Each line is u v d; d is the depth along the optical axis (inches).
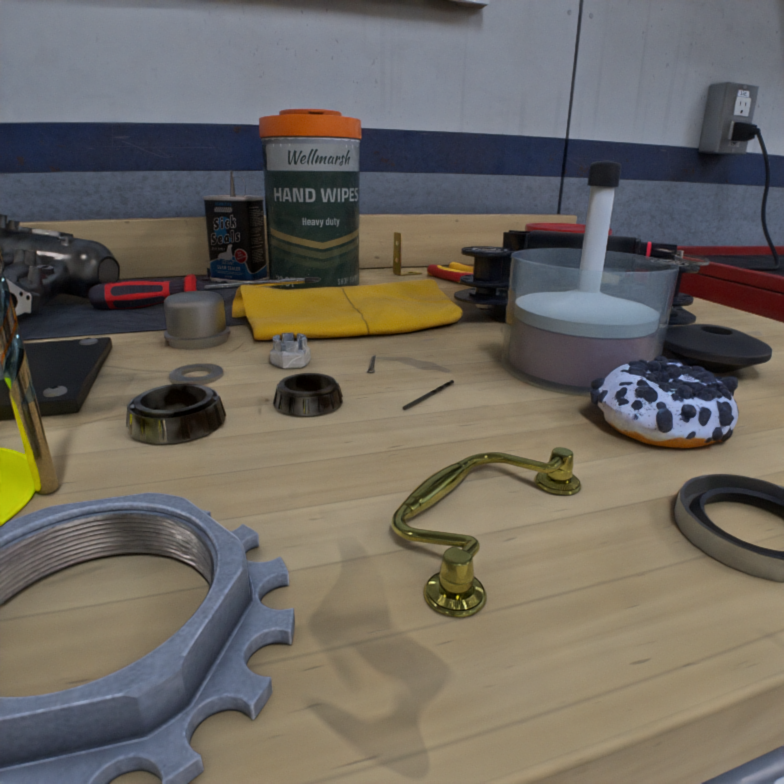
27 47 24.38
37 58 24.66
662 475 10.64
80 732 4.96
